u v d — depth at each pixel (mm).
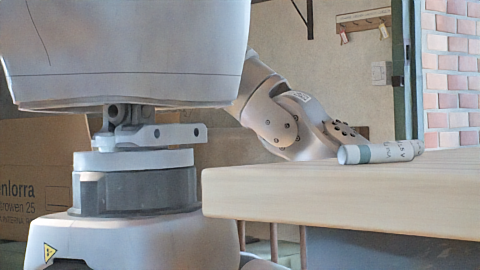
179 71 487
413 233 323
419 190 319
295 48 2880
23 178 2830
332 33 2756
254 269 606
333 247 389
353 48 2693
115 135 496
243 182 391
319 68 2802
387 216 330
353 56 2694
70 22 453
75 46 463
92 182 498
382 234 368
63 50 470
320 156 663
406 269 359
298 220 366
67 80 477
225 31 528
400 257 361
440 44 2597
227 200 399
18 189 2856
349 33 2704
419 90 2490
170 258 480
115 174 498
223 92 534
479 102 2791
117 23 450
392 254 364
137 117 526
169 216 496
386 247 367
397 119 2476
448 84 2633
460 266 340
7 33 484
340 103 2739
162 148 529
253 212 386
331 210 352
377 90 2628
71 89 477
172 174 509
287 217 370
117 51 454
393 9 2477
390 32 2586
